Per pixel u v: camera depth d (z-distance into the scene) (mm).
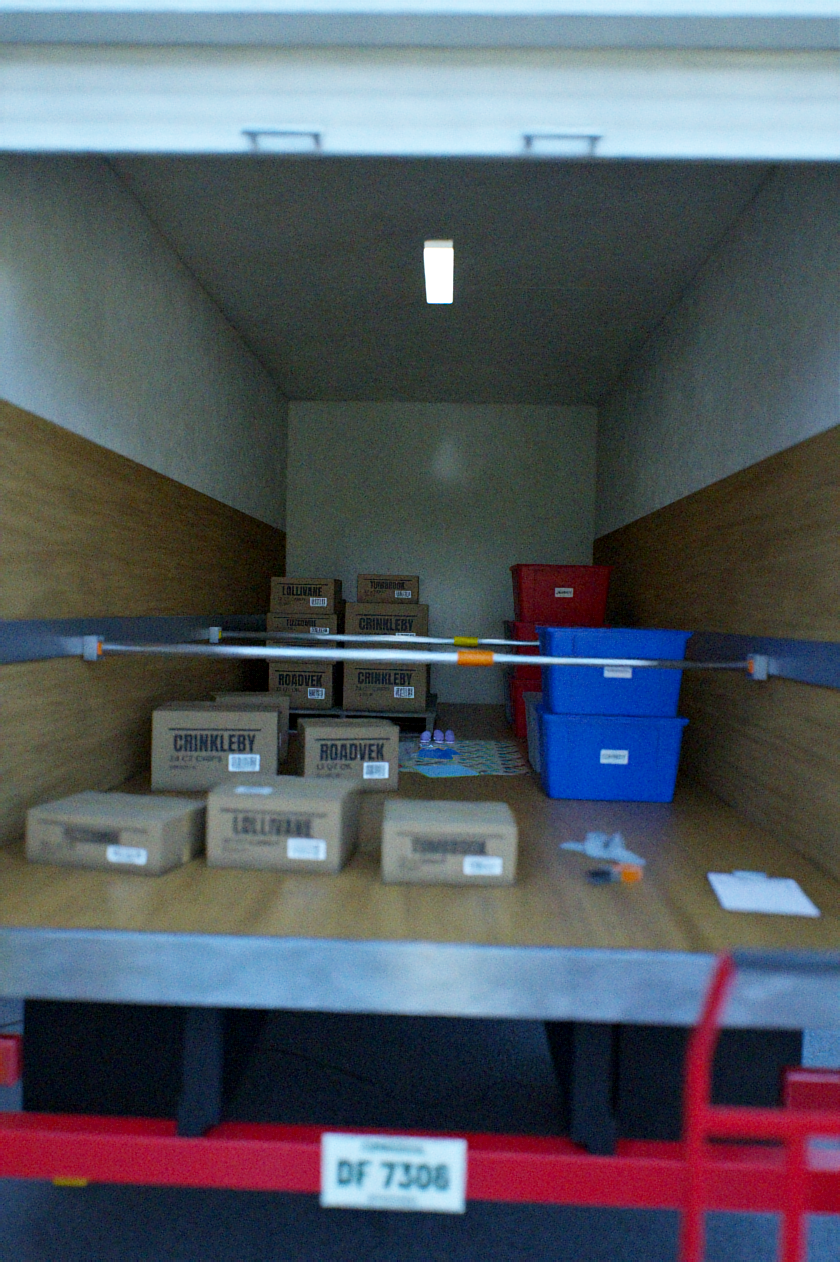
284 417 6586
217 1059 1936
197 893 2169
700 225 3541
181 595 4147
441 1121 3067
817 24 1855
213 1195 2652
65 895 2128
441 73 1974
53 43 1999
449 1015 3869
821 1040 3732
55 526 2805
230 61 1993
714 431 3686
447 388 6263
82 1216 2546
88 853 2341
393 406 6702
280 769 3833
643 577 4925
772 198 3079
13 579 2544
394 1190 1942
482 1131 3015
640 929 2004
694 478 3970
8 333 2491
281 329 5024
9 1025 3671
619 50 1961
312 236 3747
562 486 6679
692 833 2901
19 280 2545
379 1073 3372
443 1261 2409
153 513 3725
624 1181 1926
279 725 3631
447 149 1960
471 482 6699
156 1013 2653
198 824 2483
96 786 3195
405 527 6724
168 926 1943
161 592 3858
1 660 2473
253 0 1858
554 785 3370
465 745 4636
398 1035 3676
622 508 5621
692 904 2187
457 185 3262
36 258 2644
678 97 1965
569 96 1972
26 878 2249
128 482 3428
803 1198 1320
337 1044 3586
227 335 4878
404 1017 3839
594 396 6380
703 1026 1280
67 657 2921
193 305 4233
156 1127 2000
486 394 6407
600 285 4218
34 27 1934
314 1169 1947
